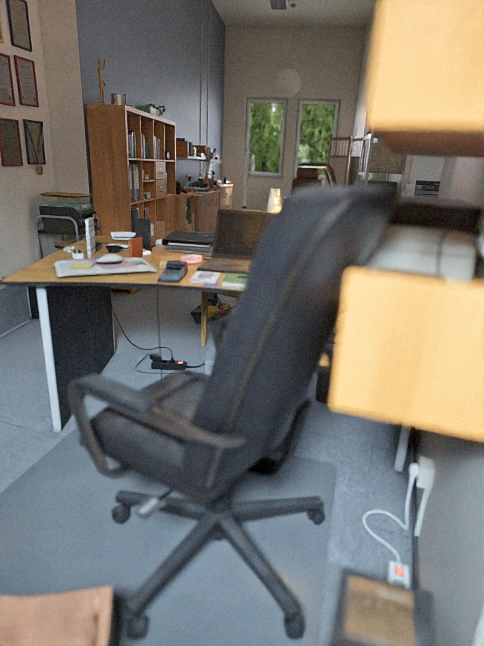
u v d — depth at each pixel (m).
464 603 0.791
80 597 1.027
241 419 0.967
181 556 1.258
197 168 7.592
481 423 0.604
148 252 2.232
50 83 3.561
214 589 1.305
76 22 3.389
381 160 4.256
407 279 0.582
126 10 4.251
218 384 0.910
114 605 1.245
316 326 0.967
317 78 9.000
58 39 3.445
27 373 2.541
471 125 0.505
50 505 1.590
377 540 1.504
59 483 1.699
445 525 1.060
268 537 1.496
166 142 5.007
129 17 4.332
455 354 0.588
